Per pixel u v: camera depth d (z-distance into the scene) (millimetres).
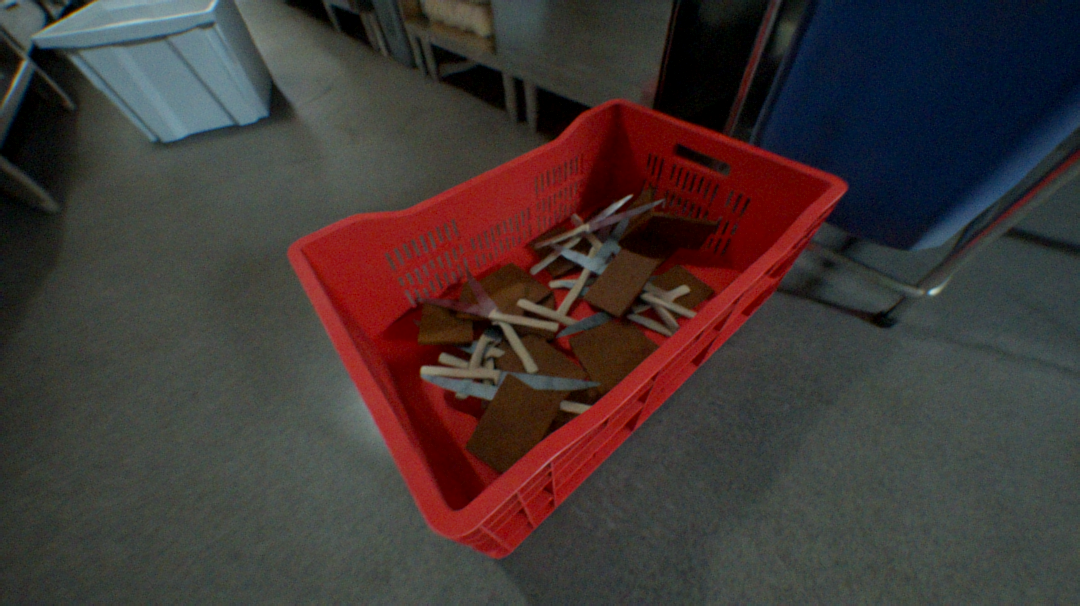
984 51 359
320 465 466
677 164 602
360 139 1065
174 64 1024
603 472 442
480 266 647
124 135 1183
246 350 592
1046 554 368
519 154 955
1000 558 368
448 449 456
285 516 430
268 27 2043
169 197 916
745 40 685
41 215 895
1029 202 377
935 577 361
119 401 544
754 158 501
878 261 638
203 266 735
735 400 490
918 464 428
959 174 422
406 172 928
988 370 497
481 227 593
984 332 536
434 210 514
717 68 679
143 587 393
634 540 395
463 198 535
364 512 428
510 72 879
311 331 610
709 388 504
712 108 1065
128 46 963
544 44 746
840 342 539
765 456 443
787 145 539
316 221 813
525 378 471
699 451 451
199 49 1014
